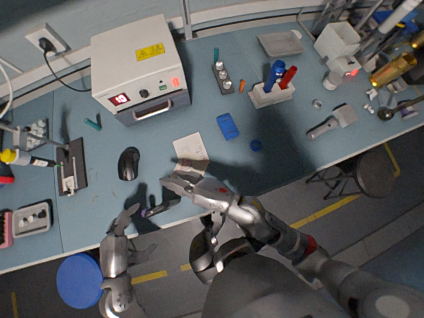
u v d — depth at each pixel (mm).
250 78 499
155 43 322
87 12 357
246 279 223
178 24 476
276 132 454
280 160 435
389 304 103
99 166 437
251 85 492
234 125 442
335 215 1123
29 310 961
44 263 1050
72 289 597
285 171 428
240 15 522
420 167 1199
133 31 335
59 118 479
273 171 428
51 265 1048
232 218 279
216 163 435
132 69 305
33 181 428
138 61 310
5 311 952
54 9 319
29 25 324
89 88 504
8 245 369
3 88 422
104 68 309
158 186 422
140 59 311
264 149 442
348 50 444
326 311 119
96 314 970
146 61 309
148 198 415
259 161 435
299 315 123
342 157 436
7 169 438
